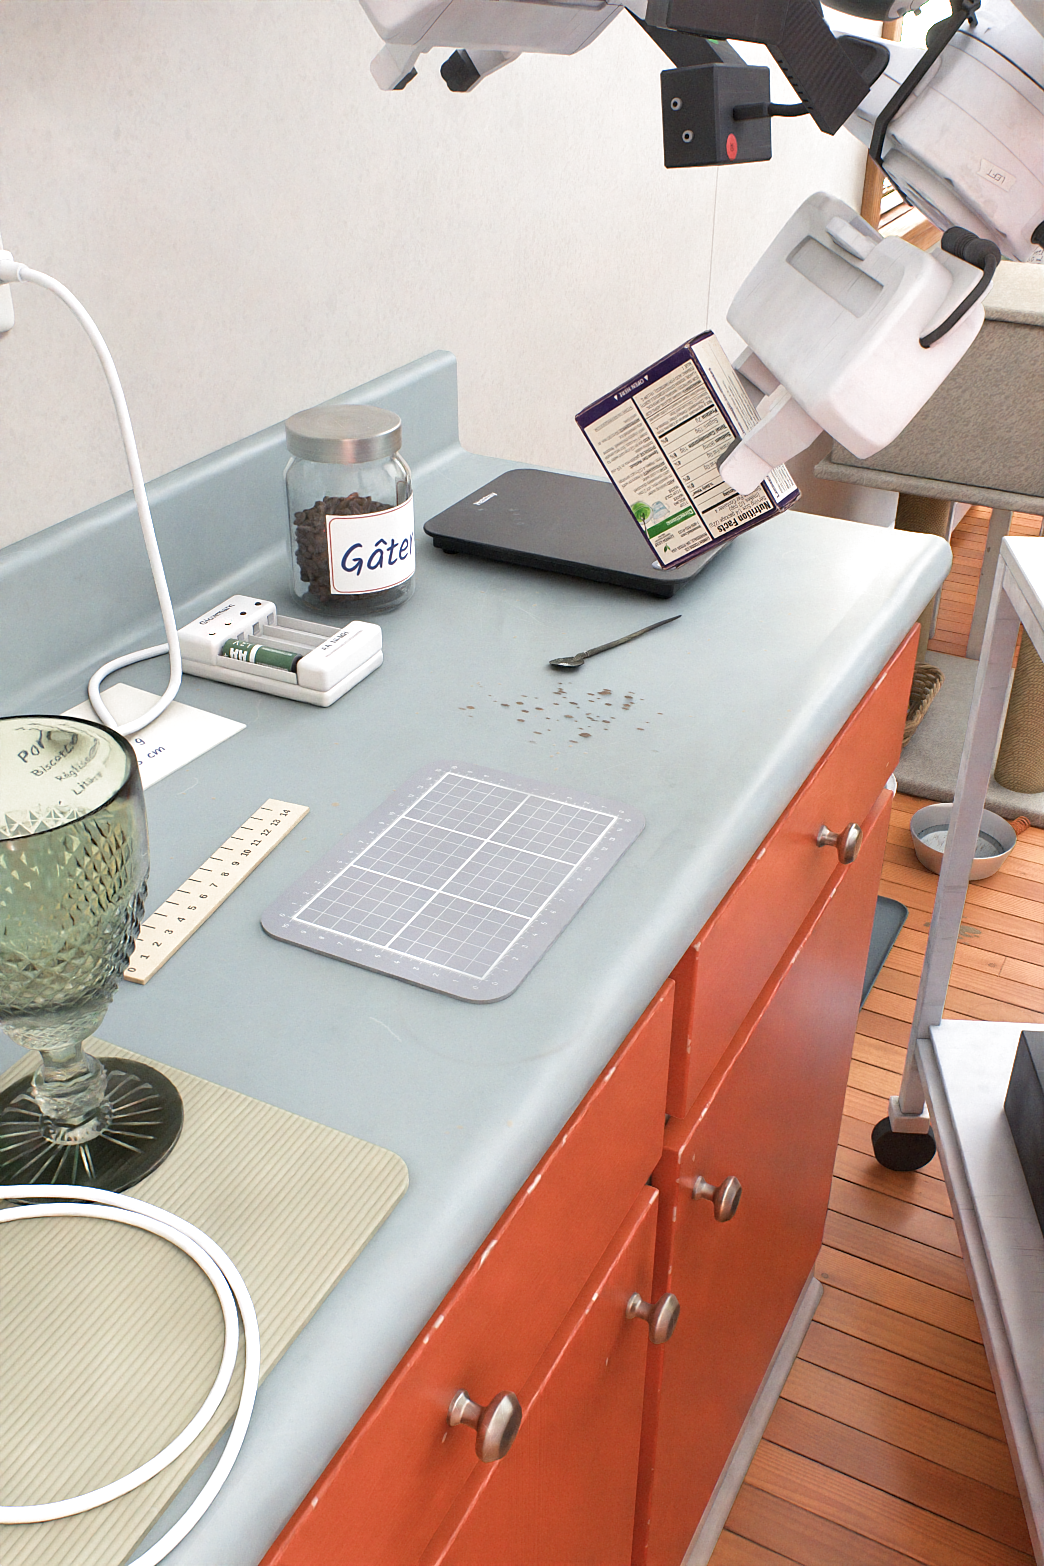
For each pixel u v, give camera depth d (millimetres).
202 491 980
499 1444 591
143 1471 441
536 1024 629
